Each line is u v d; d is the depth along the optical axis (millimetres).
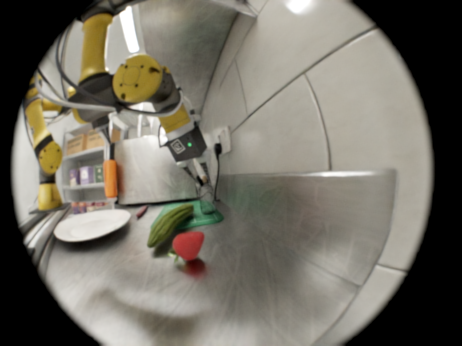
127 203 397
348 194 57
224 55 292
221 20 167
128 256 111
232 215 281
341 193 63
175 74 395
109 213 245
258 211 193
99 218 212
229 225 227
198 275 98
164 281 82
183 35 208
